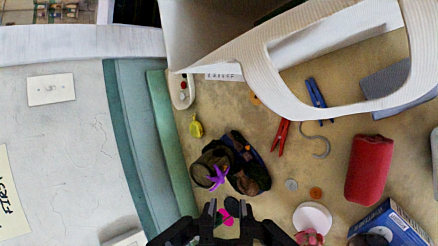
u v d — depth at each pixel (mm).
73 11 2407
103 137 407
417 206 152
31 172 277
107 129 417
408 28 53
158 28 1410
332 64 226
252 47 116
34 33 290
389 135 183
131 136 462
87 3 2305
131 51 470
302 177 288
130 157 439
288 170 306
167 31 165
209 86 412
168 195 500
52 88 331
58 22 2262
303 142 279
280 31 101
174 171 509
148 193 461
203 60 145
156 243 128
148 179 469
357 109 129
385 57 171
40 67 315
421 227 144
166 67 568
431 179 139
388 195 186
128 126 456
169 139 516
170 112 533
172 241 138
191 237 163
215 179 292
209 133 440
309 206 268
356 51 198
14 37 255
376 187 165
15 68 271
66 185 326
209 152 340
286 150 303
